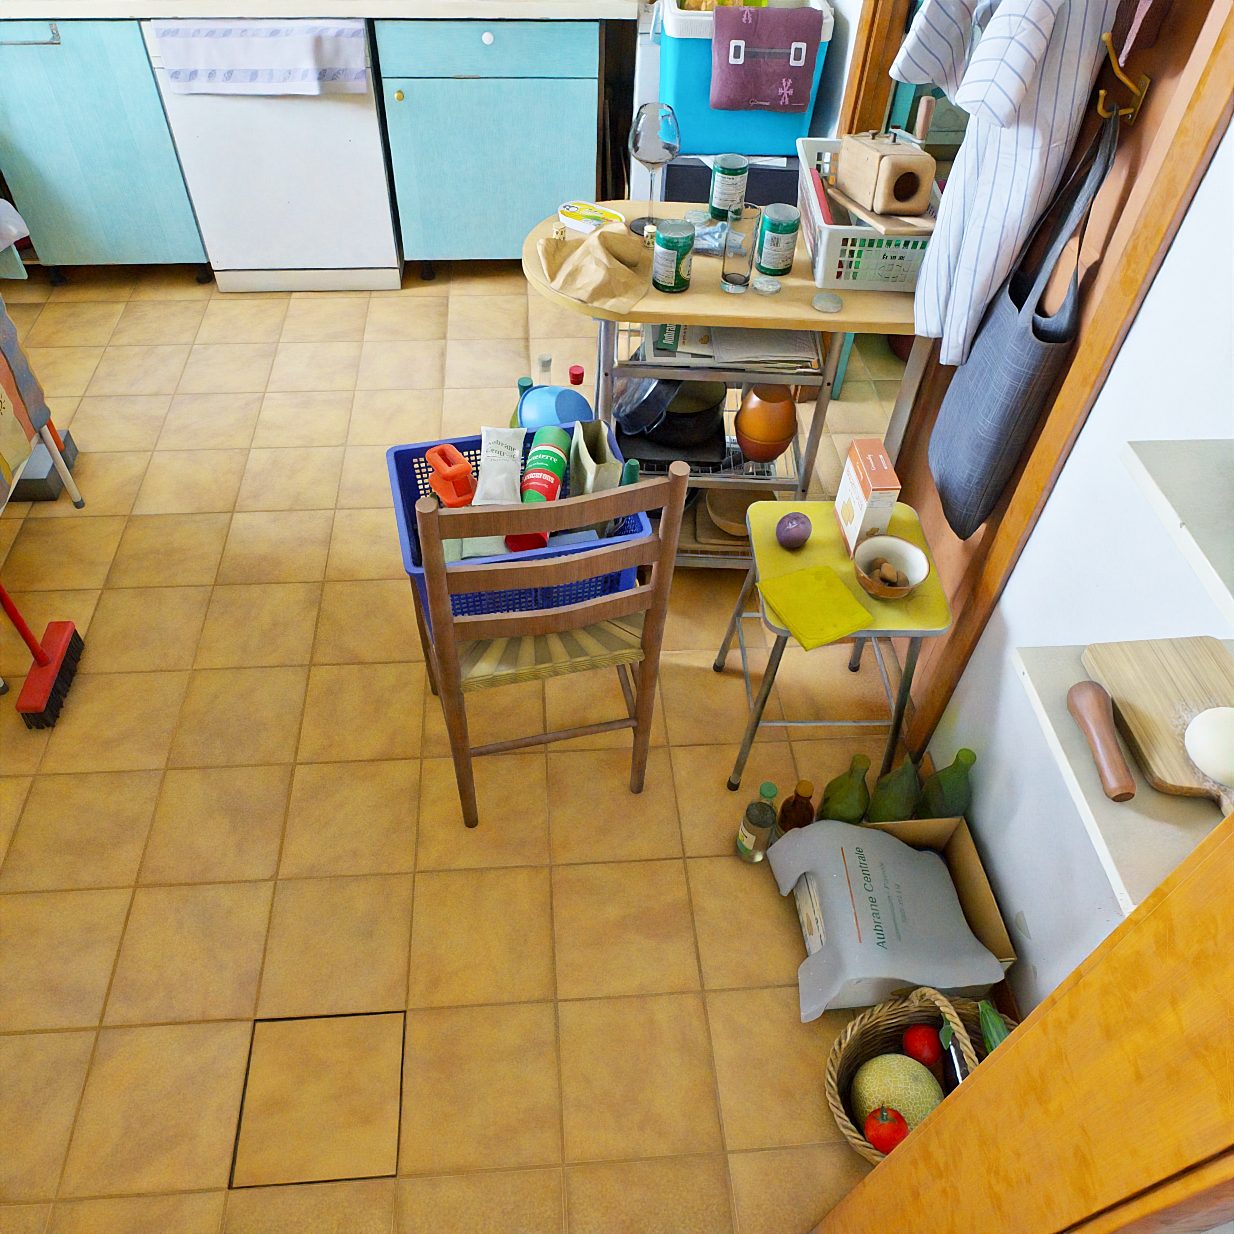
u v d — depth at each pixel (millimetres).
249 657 2189
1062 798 1487
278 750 2028
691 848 1906
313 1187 1499
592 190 3031
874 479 1628
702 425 2114
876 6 2118
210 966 1723
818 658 2238
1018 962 1644
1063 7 1279
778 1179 1526
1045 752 1533
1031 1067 707
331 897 1816
